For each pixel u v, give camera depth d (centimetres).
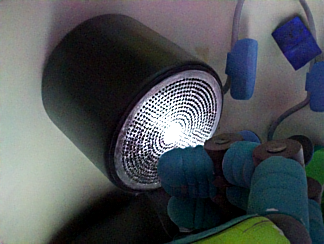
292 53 36.7
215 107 25.9
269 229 9.6
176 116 24.0
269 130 41.6
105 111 22.2
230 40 35.8
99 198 32.8
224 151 14.5
